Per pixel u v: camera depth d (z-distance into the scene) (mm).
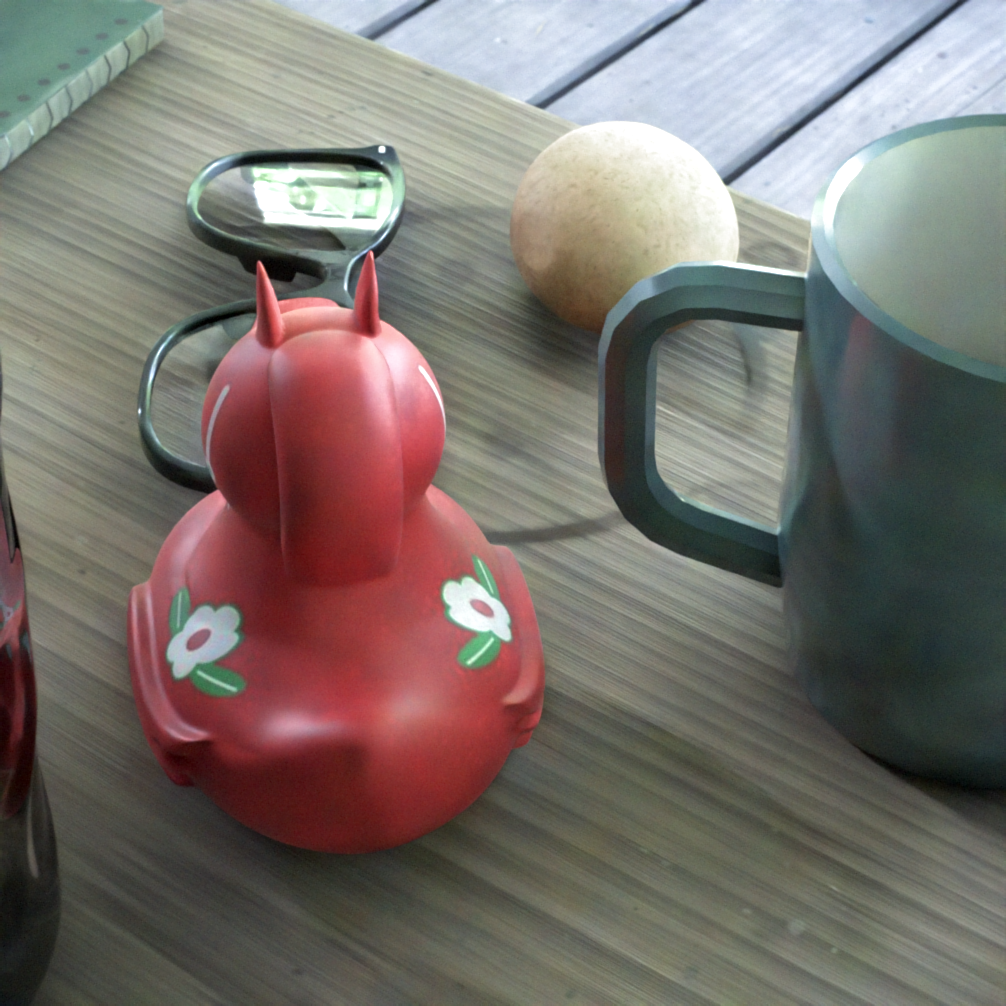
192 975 431
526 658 454
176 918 441
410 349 433
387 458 416
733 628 502
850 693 466
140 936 438
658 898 448
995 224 480
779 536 475
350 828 426
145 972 431
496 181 620
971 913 446
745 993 432
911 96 1745
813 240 435
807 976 435
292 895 446
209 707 434
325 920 442
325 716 422
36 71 636
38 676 486
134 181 617
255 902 444
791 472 462
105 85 647
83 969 431
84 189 614
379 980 432
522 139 635
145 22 657
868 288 477
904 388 418
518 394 556
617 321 454
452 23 1802
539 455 541
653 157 560
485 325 575
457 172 623
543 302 565
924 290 486
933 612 440
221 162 594
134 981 430
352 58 663
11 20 656
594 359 567
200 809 461
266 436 421
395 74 657
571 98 1727
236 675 434
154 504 525
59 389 554
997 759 460
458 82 655
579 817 462
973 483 420
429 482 437
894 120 1720
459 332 573
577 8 1823
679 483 535
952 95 1748
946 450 419
